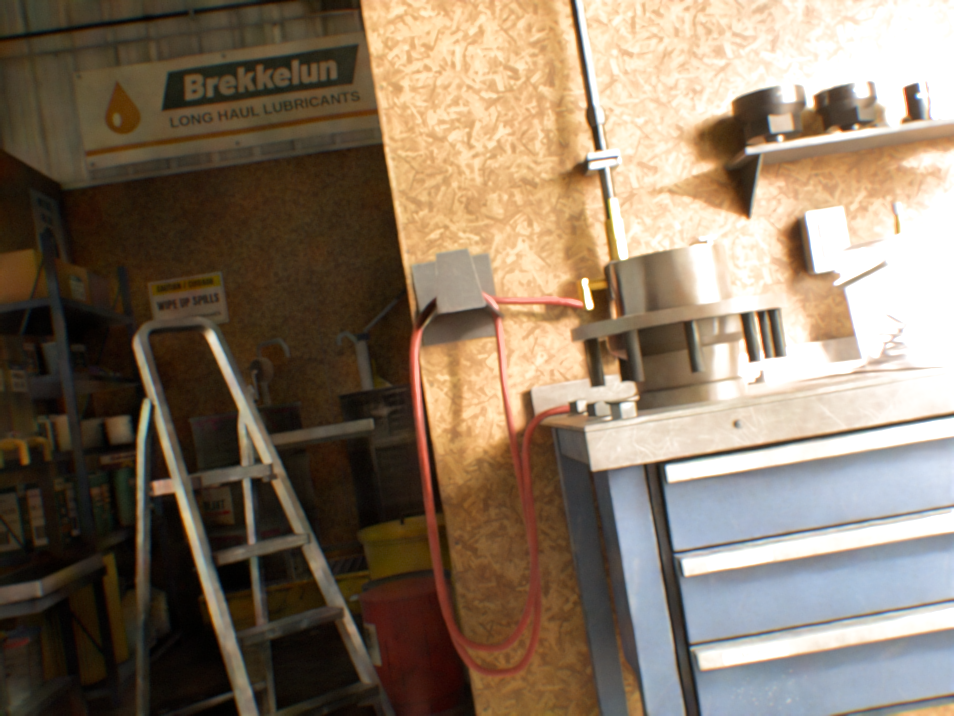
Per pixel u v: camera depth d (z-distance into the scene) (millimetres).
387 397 5780
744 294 2242
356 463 5894
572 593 2205
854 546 1530
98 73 6368
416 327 2123
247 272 6381
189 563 6308
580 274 2229
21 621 4768
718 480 1551
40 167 6364
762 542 1551
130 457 5995
